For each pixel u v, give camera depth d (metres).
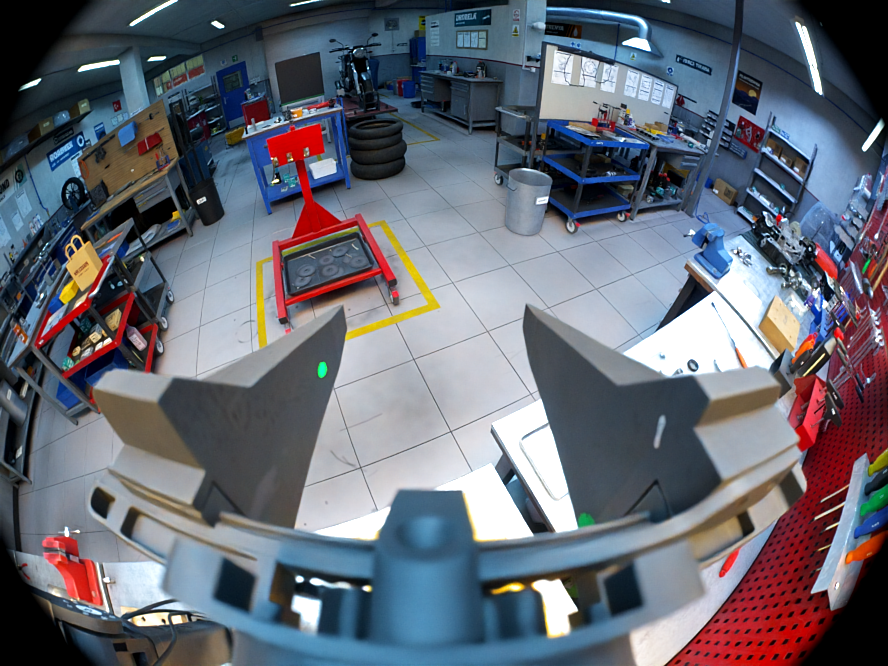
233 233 2.637
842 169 1.143
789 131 1.849
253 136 2.147
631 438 0.055
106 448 1.192
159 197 2.179
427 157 3.563
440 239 2.411
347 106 4.107
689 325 0.695
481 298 2.010
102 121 2.651
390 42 7.010
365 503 1.243
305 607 0.348
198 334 1.831
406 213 2.669
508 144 2.546
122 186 2.044
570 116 2.184
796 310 0.738
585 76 1.893
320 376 0.092
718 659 0.129
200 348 1.756
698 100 3.212
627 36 3.594
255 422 0.061
